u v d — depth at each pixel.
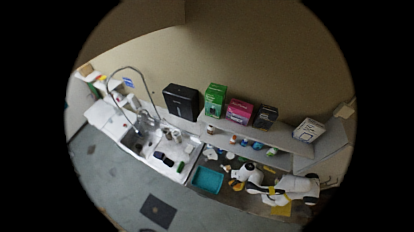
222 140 1.022
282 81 0.592
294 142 0.685
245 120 0.722
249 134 0.722
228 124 0.770
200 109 1.080
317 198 0.476
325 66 0.423
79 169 1.749
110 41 0.263
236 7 0.418
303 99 0.604
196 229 1.422
